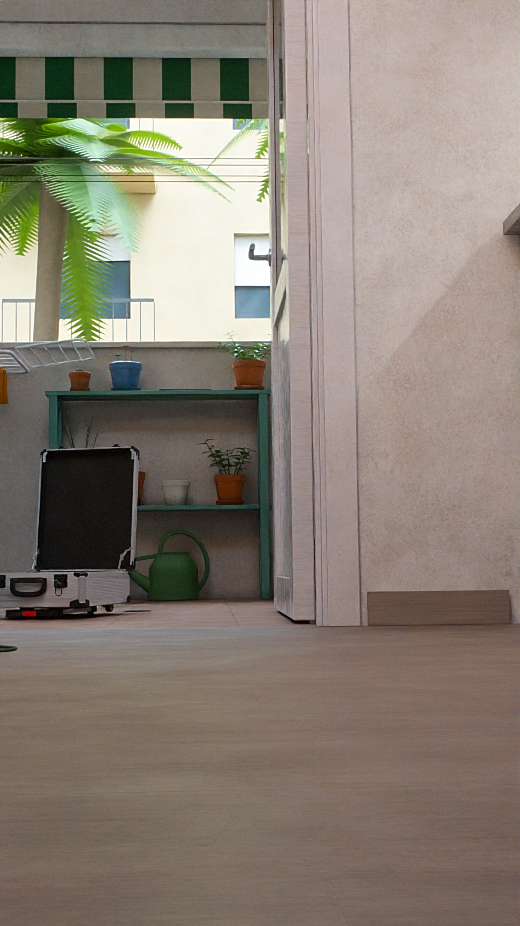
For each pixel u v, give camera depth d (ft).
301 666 5.313
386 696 4.100
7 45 15.910
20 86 16.046
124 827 2.115
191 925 1.539
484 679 4.638
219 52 16.090
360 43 8.920
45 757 2.894
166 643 6.945
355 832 2.054
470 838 1.999
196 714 3.678
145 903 1.641
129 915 1.586
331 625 8.520
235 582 15.413
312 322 8.796
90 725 3.458
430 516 8.655
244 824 2.127
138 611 11.625
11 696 4.247
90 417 15.503
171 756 2.885
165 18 15.980
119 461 11.621
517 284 8.823
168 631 8.161
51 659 5.879
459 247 8.827
